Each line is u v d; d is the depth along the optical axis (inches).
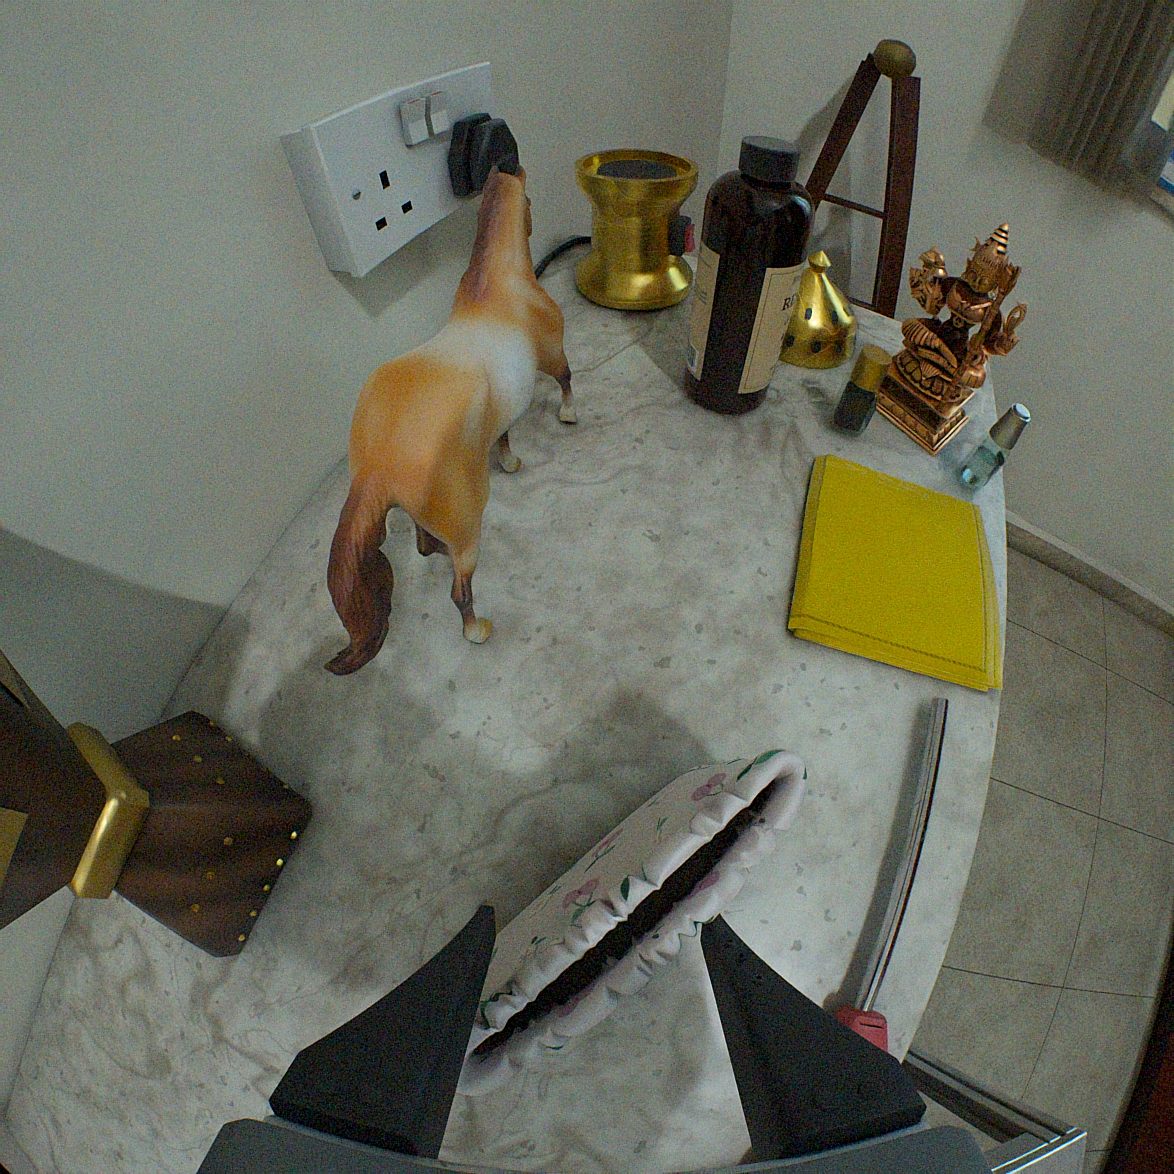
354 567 6.13
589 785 8.36
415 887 7.51
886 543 10.13
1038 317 27.84
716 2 18.13
